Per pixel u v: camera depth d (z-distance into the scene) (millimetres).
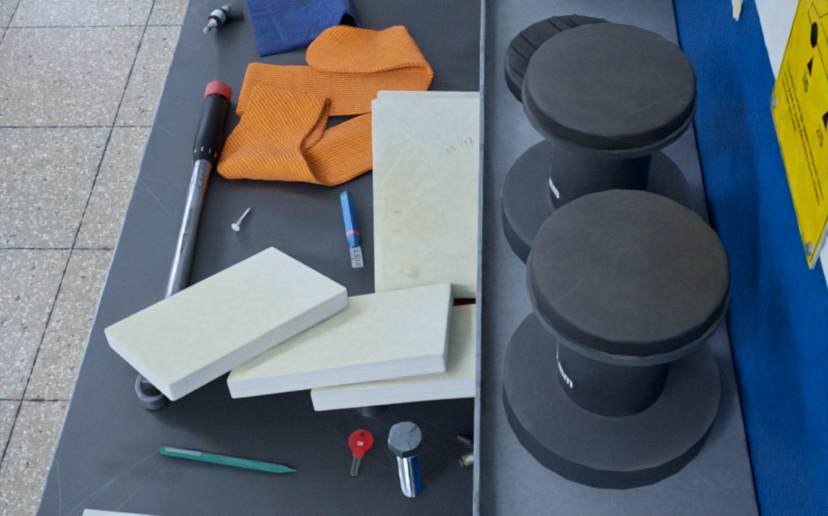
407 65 1359
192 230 1198
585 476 624
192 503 1005
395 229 1099
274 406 1068
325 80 1372
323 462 1024
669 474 630
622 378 596
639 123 630
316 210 1235
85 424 1068
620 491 629
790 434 556
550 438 627
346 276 1170
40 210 2475
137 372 1105
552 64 669
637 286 554
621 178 687
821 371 505
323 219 1226
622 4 920
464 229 1099
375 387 968
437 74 1374
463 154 1089
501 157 811
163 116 1355
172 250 1209
